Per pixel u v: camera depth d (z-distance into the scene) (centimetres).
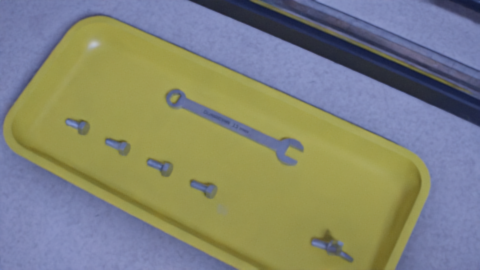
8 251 68.9
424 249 68.4
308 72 77.2
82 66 77.6
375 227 69.0
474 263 67.6
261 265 67.0
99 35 77.9
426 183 68.2
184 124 74.3
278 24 68.0
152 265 68.2
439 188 71.1
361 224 69.2
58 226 70.0
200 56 78.4
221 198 70.7
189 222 69.5
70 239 69.4
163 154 72.9
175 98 75.7
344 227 69.1
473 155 72.6
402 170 70.4
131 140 73.6
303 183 71.2
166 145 73.3
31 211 70.8
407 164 69.7
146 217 67.2
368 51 65.3
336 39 66.6
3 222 70.3
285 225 69.3
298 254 68.0
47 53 79.0
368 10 80.7
